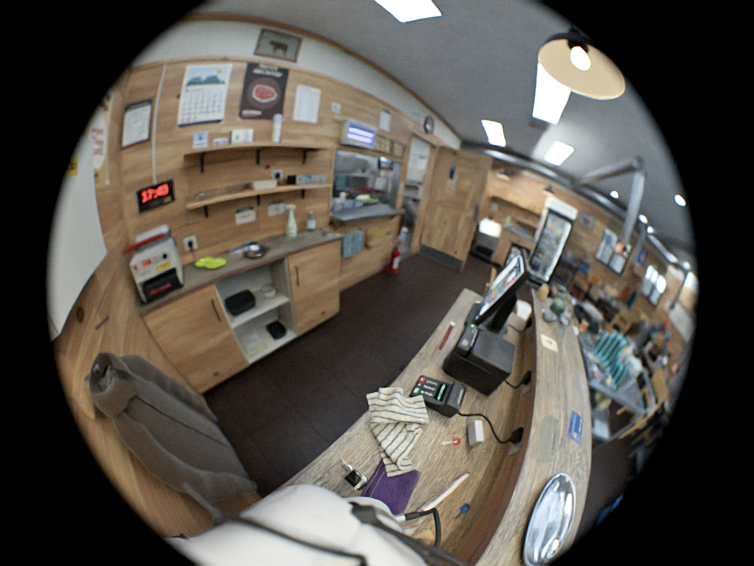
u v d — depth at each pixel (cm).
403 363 160.1
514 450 28.2
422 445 36.6
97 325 14.2
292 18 36.7
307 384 131.5
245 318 115.0
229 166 87.3
